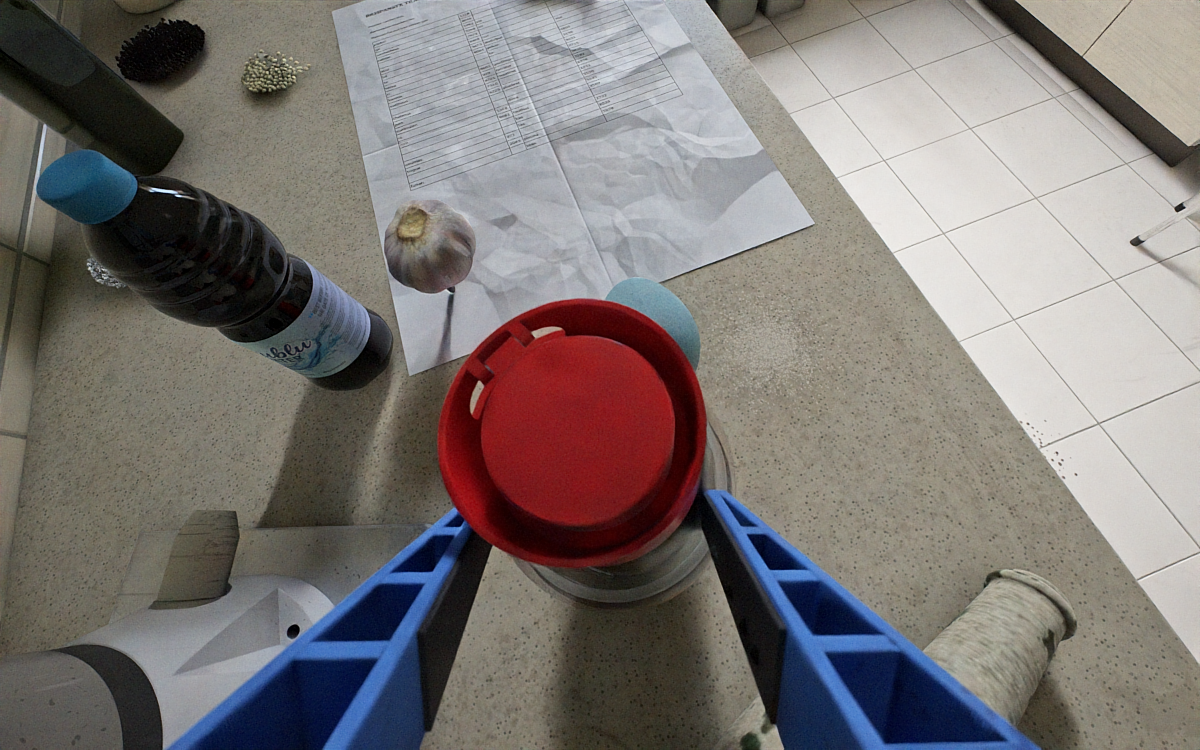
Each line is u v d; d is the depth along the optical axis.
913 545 0.242
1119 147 1.377
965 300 1.242
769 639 0.066
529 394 0.080
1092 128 1.410
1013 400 1.136
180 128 0.414
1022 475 0.250
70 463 0.302
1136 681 0.214
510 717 0.230
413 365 0.306
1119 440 1.082
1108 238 1.272
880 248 0.308
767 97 0.366
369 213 0.358
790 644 0.061
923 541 0.243
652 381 0.079
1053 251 1.272
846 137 1.480
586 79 0.391
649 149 0.356
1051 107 1.453
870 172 1.422
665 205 0.336
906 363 0.278
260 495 0.283
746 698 0.224
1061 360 1.162
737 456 0.267
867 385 0.275
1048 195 1.338
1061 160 1.378
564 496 0.073
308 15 0.460
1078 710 0.212
